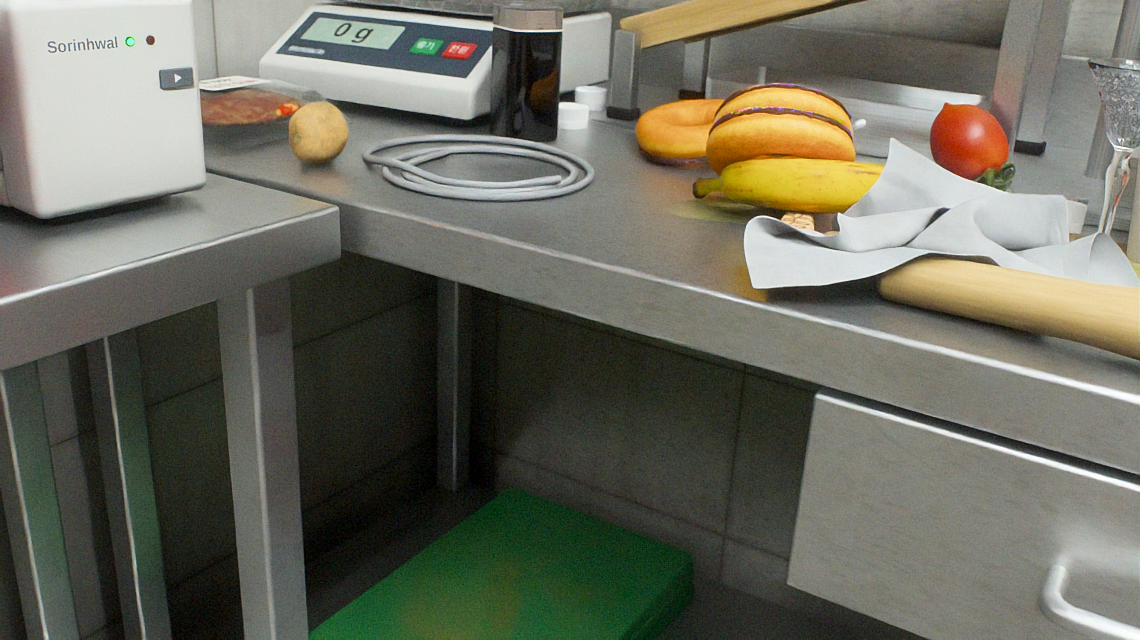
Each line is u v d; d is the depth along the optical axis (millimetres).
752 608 1376
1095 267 623
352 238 744
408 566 1324
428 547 1365
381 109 1055
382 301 1479
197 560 1297
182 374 1207
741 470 1398
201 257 630
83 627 1173
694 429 1421
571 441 1547
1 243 610
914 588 577
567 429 1544
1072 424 507
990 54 1069
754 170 701
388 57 1013
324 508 1480
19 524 1007
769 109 697
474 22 1024
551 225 701
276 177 783
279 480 780
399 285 1502
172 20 661
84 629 1174
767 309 581
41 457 998
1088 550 518
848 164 686
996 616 555
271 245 676
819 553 605
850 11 1148
